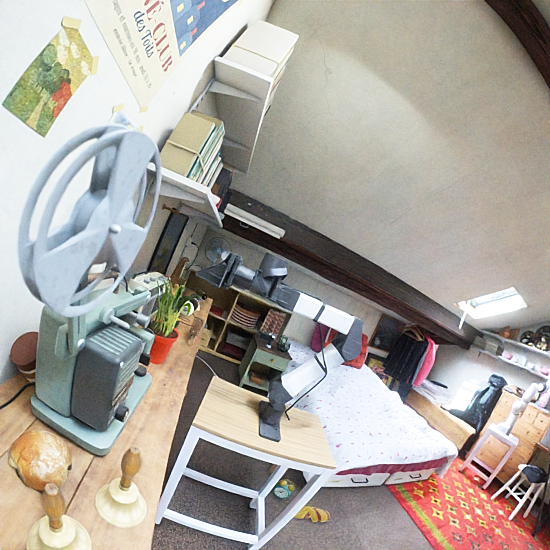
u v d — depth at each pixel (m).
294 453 0.584
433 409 2.567
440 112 0.858
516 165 0.837
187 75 0.531
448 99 0.778
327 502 1.031
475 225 1.357
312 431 0.734
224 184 1.159
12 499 0.107
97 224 0.162
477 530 0.723
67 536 0.101
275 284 0.705
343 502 1.052
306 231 2.129
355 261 2.244
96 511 0.177
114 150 0.163
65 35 0.142
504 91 0.576
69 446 0.252
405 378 2.805
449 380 3.070
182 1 0.280
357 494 1.147
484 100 0.676
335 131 1.214
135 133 0.153
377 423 1.558
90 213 0.156
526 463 1.138
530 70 0.417
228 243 2.796
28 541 0.078
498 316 2.233
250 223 1.977
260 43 0.608
